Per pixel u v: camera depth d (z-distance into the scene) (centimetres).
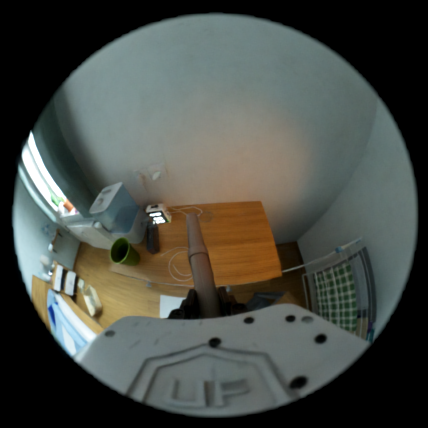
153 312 82.0
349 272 21.8
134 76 10.6
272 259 40.7
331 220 64.7
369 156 18.3
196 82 17.9
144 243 47.7
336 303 22.5
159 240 48.6
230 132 32.4
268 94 20.0
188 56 9.5
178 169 43.5
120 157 34.1
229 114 27.2
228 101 23.6
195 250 14.4
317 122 23.1
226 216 54.8
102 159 31.9
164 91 18.7
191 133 32.1
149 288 98.8
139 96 17.6
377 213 19.9
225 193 55.6
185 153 38.1
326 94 11.5
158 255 44.1
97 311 60.5
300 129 27.8
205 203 60.9
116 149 30.7
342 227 52.3
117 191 33.0
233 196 57.4
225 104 24.4
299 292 85.7
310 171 42.8
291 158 38.8
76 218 65.1
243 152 38.6
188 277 38.7
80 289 72.6
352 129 16.7
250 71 14.1
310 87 12.5
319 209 68.4
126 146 31.2
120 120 22.1
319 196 56.8
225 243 46.6
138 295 92.0
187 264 41.8
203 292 10.0
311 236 91.6
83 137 19.3
